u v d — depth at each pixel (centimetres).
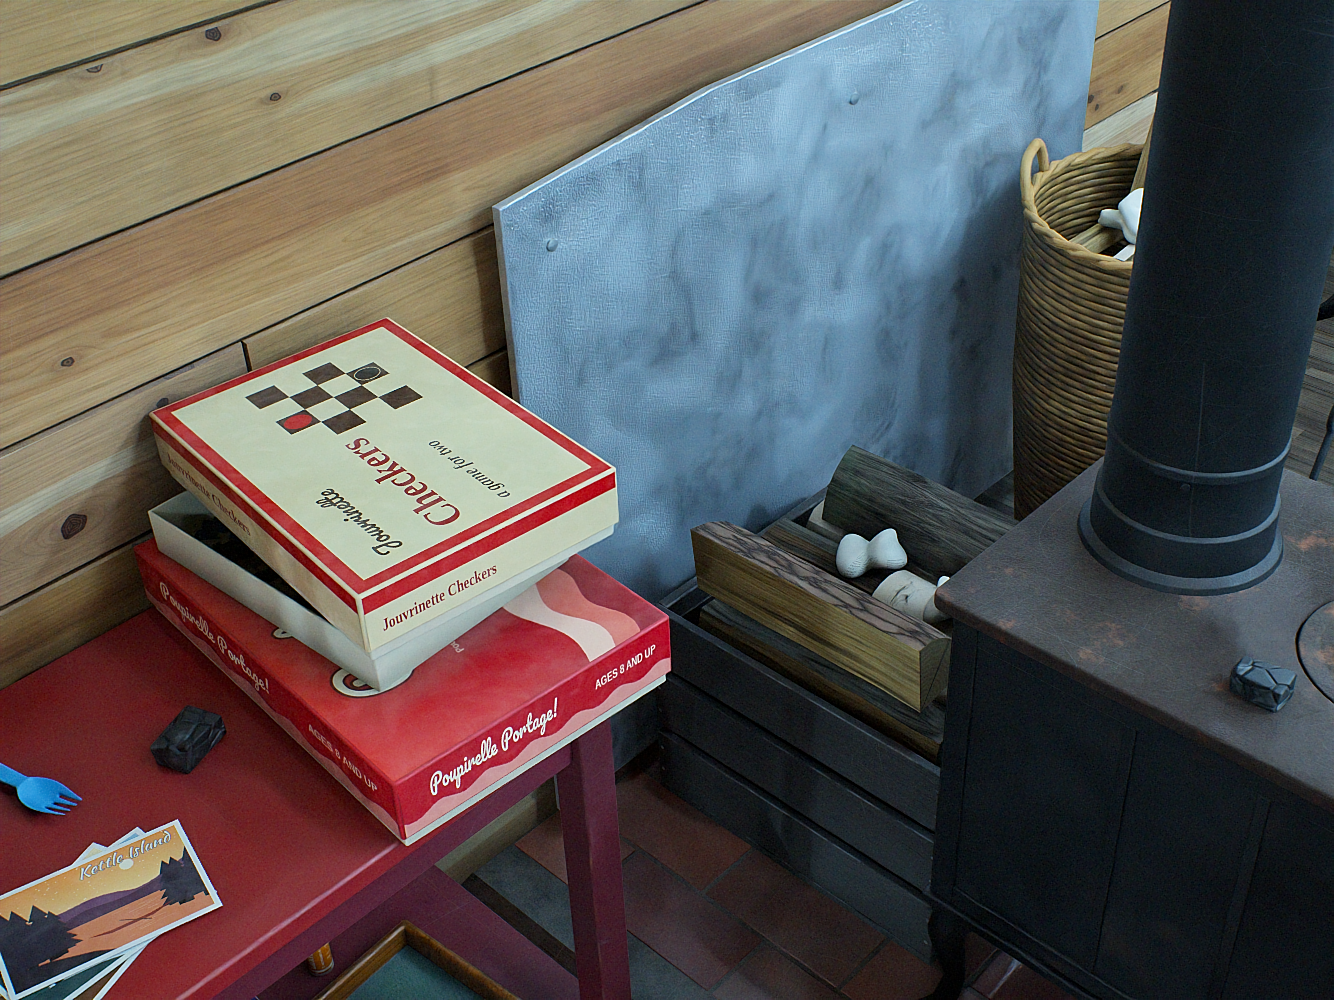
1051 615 141.3
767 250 187.6
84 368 132.5
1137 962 149.6
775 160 182.0
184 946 114.3
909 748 177.3
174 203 132.6
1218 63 118.4
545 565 128.6
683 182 172.0
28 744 131.6
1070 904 152.6
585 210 162.6
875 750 174.3
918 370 223.5
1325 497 153.7
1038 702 143.3
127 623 143.7
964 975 175.1
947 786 157.1
